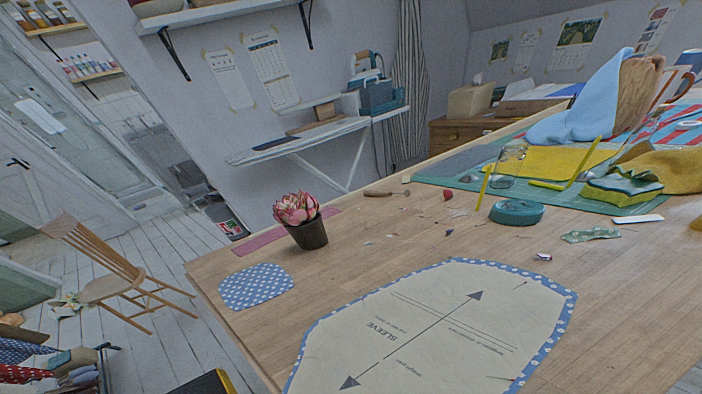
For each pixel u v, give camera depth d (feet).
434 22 4.735
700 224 1.094
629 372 0.770
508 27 4.802
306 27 3.857
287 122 4.642
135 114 8.785
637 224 1.211
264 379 1.086
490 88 4.424
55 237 3.593
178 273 7.685
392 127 5.694
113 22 2.966
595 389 0.755
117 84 8.114
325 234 1.550
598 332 0.876
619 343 0.836
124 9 2.943
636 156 1.505
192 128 4.009
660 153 1.318
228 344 5.243
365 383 0.890
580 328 0.898
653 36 3.842
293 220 1.326
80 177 9.537
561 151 1.853
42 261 10.476
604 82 1.748
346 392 0.880
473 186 1.761
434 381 0.849
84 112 11.978
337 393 0.883
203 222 10.168
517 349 0.873
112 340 6.037
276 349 1.089
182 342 5.539
